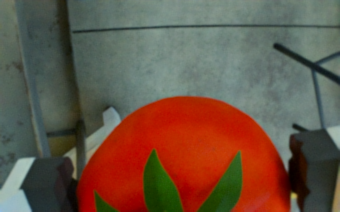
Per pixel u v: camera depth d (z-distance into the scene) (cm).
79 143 85.5
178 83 118.3
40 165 9.7
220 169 8.3
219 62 118.5
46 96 93.6
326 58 103.9
